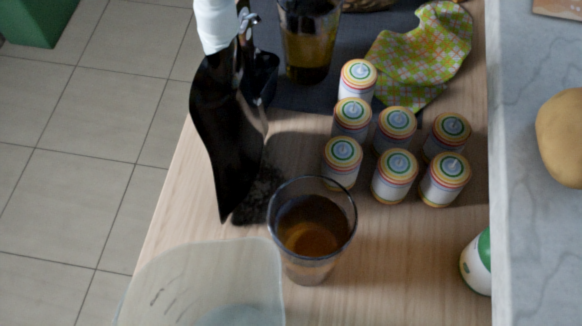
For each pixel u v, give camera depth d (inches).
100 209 53.59
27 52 64.83
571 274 12.24
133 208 53.62
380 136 19.18
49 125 59.09
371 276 18.17
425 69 22.58
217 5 11.35
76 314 48.11
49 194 54.55
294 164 20.53
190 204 19.67
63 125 59.07
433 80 22.30
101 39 65.85
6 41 65.83
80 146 57.59
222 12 11.42
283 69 22.97
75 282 49.68
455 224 19.14
